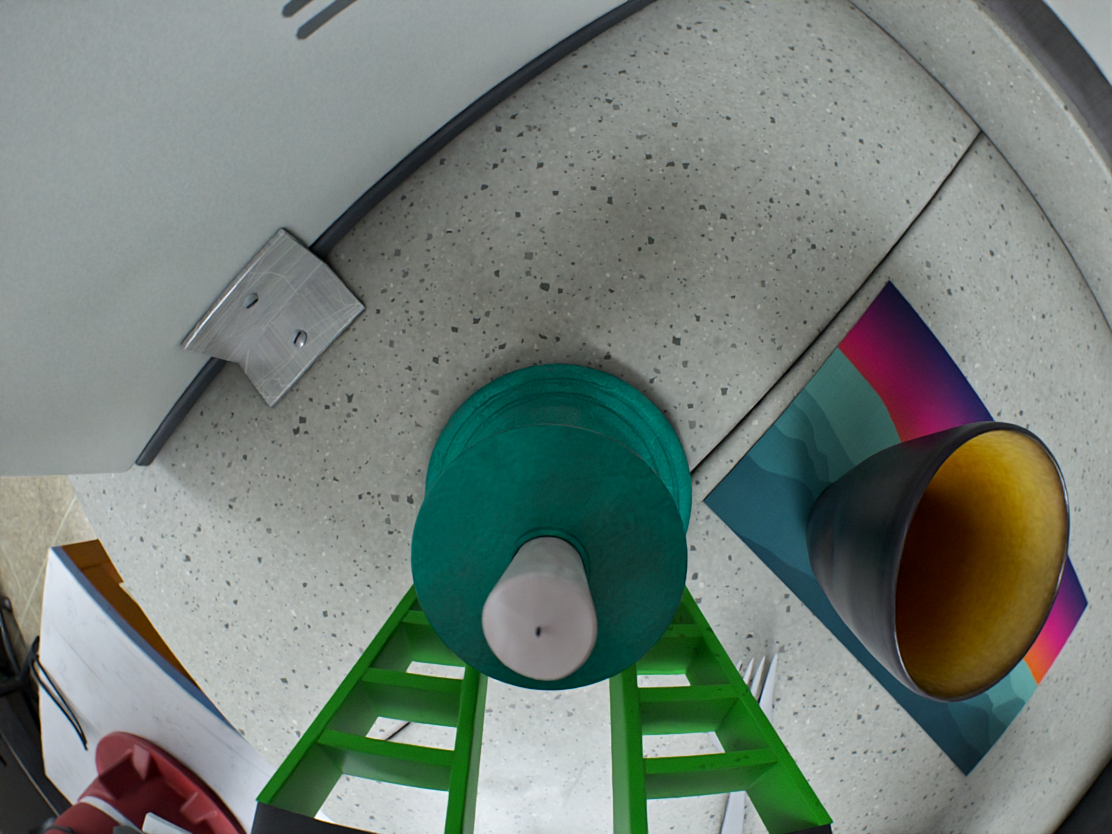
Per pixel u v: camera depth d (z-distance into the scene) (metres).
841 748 0.206
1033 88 0.167
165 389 0.184
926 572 0.184
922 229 0.222
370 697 0.099
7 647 0.965
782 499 0.214
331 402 0.218
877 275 0.221
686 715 0.100
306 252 0.198
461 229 0.222
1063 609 0.207
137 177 0.104
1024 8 0.141
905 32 0.216
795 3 0.231
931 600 0.173
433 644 0.113
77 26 0.053
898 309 0.218
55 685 0.308
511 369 0.218
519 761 0.208
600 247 0.221
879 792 0.204
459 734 0.087
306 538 0.214
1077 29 0.100
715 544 0.213
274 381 0.215
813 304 0.219
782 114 0.225
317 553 0.214
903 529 0.119
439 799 0.206
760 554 0.212
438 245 0.221
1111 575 0.209
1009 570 0.143
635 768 0.083
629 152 0.224
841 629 0.210
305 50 0.118
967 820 0.199
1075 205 0.193
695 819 0.205
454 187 0.223
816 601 0.211
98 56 0.065
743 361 0.218
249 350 0.216
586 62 0.227
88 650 0.312
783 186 0.223
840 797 0.204
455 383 0.218
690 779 0.085
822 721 0.208
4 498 1.107
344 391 0.218
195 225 0.138
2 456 0.110
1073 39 0.126
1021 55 0.159
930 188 0.224
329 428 0.217
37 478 1.111
